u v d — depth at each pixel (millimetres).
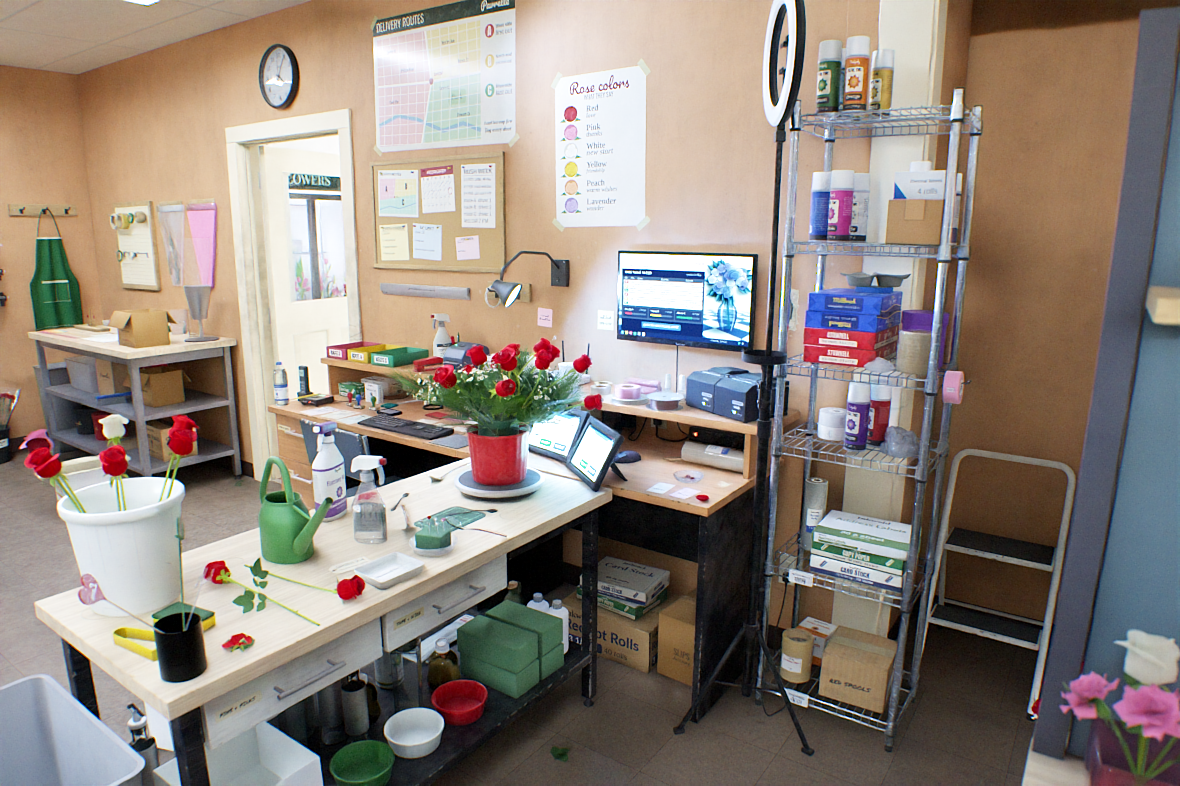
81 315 5571
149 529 1535
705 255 2692
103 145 5275
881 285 2278
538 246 3187
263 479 1893
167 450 4478
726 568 2457
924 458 2082
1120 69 2430
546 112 3045
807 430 2491
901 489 2578
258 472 4759
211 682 1336
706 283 2709
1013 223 2701
